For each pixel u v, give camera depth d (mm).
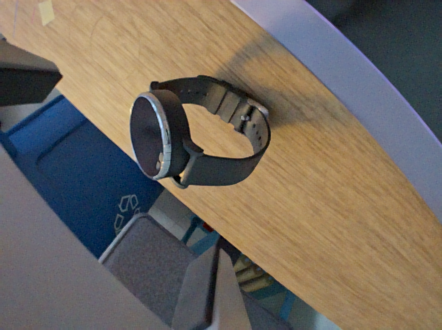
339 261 267
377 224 229
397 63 135
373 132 171
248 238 294
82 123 951
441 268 225
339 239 253
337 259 266
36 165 788
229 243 730
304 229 261
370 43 136
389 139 168
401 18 123
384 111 161
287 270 300
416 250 226
